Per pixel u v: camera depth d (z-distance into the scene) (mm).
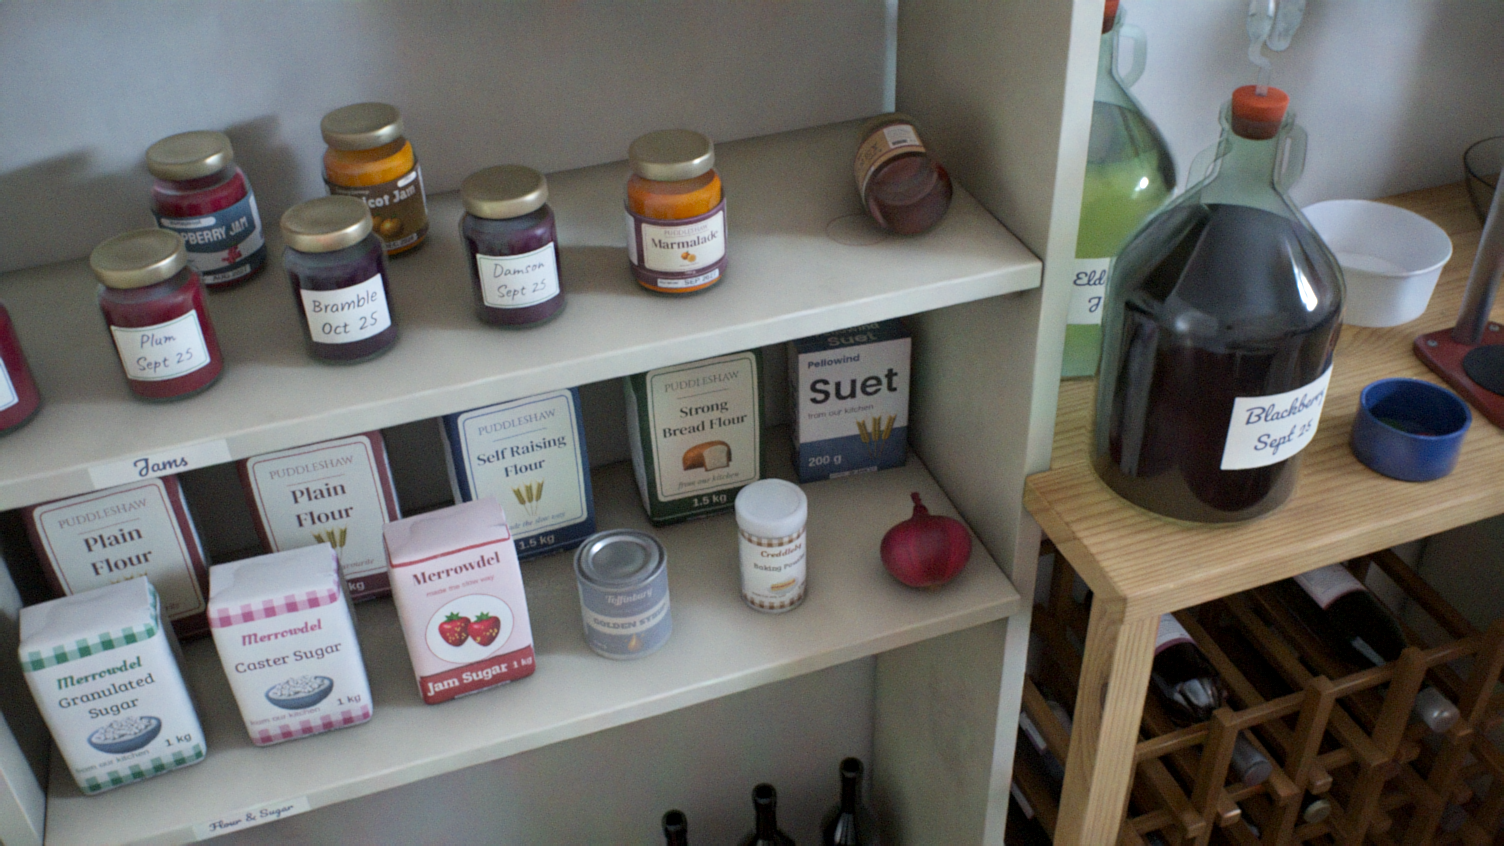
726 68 1198
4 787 991
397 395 928
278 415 913
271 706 1075
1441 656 1433
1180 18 1325
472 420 1162
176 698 1043
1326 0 1371
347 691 1089
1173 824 1539
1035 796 1576
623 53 1160
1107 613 1086
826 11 1200
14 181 1052
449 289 1038
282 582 1038
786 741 1724
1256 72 1391
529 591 1240
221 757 1095
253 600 1025
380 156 1041
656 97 1192
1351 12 1389
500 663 1129
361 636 1200
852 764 1794
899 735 1642
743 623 1200
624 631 1150
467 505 1096
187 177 990
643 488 1287
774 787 1766
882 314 1022
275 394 933
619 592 1125
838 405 1306
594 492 1351
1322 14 1379
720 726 1667
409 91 1117
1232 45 1363
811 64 1223
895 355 1289
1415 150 1525
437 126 1141
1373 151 1504
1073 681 1570
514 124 1162
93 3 1002
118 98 1044
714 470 1279
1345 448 1177
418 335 987
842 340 1280
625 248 1080
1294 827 1553
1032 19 983
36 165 1051
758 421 1261
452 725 1116
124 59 1030
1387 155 1515
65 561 1102
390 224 1056
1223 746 1344
